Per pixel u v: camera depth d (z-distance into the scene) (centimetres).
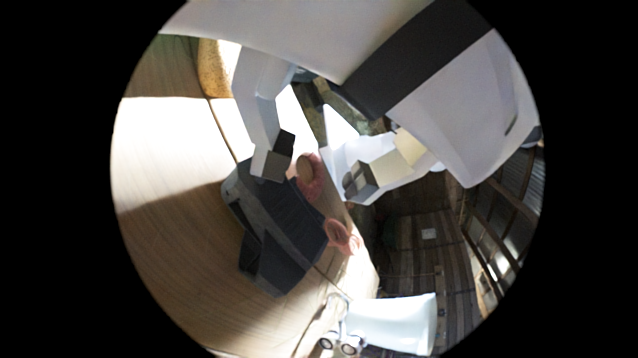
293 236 7.7
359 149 50.2
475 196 232.6
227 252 8.3
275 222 7.1
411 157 5.5
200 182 8.0
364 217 294.1
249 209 7.3
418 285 181.5
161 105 5.3
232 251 8.7
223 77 7.6
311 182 19.4
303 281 14.0
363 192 6.6
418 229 298.6
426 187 297.5
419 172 5.8
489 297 114.6
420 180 296.4
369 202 7.3
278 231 7.2
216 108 9.7
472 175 5.4
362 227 272.2
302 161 19.5
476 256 202.6
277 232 7.3
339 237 21.9
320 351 10.6
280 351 6.9
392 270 232.1
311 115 157.6
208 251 7.1
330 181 25.1
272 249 7.1
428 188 296.4
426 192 303.1
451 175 257.1
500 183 144.1
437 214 301.9
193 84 7.6
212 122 9.4
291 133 5.9
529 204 70.2
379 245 317.2
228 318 5.6
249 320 6.9
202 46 6.1
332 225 20.9
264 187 7.4
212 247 7.4
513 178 108.1
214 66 6.6
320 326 13.0
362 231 268.1
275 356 6.1
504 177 131.3
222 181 9.6
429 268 199.1
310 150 19.2
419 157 5.1
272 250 7.1
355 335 11.5
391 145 44.5
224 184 8.5
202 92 8.5
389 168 6.7
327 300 15.3
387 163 6.9
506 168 124.3
